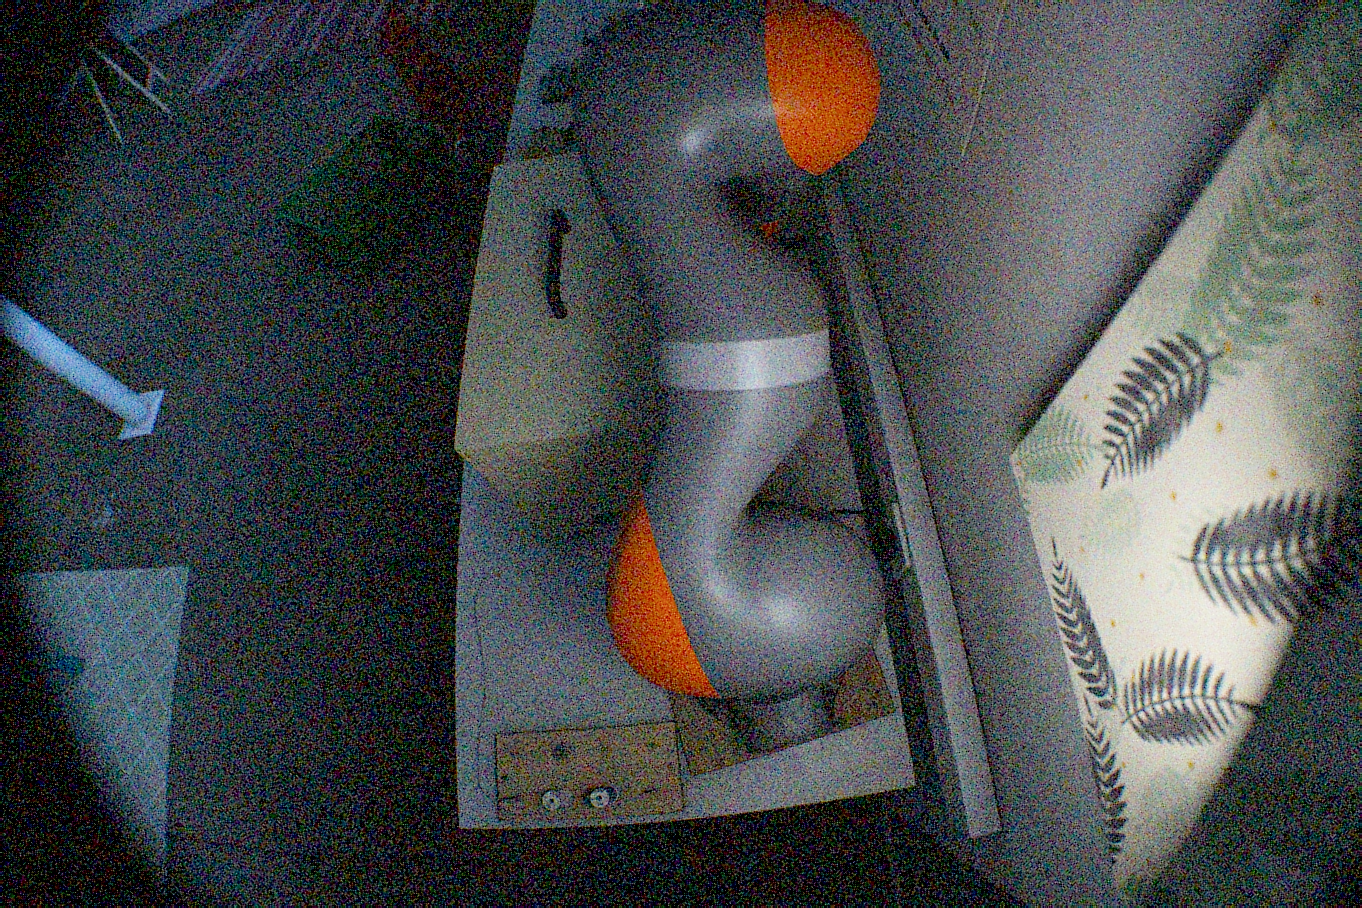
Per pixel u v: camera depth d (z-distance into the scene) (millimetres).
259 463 1830
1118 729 324
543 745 799
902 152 712
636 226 418
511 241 802
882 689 833
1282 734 196
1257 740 210
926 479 804
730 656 465
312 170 2533
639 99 388
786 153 424
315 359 2020
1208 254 226
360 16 3263
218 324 2122
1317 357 177
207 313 2153
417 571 1666
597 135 405
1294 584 194
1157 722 285
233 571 1652
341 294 2157
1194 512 254
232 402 1946
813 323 445
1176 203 281
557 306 718
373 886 1258
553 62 1568
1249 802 211
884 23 685
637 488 489
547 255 787
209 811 1305
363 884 1258
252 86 2996
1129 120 303
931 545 764
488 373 705
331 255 2178
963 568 692
